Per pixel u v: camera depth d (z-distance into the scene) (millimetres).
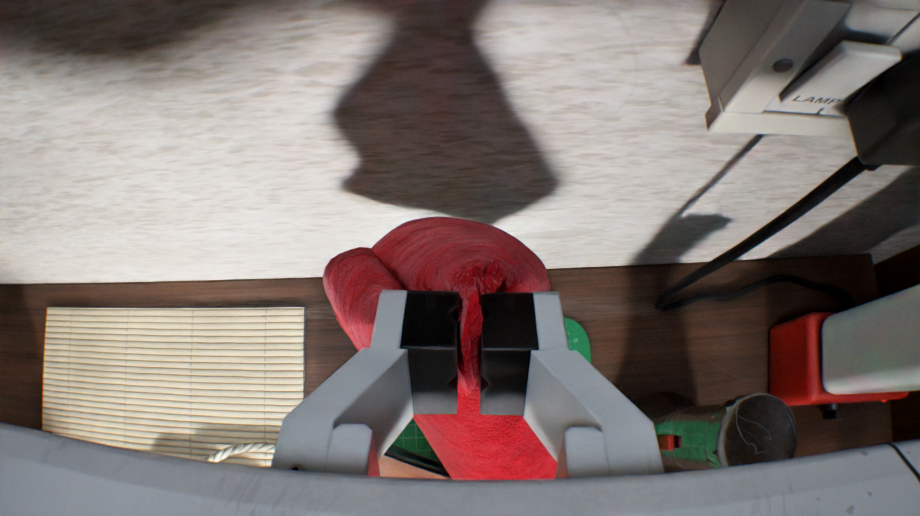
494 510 65
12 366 469
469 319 105
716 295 467
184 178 277
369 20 170
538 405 101
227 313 474
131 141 234
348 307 155
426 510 65
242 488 67
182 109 213
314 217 343
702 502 63
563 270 482
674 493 65
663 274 479
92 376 462
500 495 67
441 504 66
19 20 144
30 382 465
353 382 92
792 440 271
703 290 474
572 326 467
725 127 174
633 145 260
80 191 282
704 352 460
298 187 297
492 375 103
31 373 467
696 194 323
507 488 68
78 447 70
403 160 271
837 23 118
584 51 189
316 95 211
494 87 211
